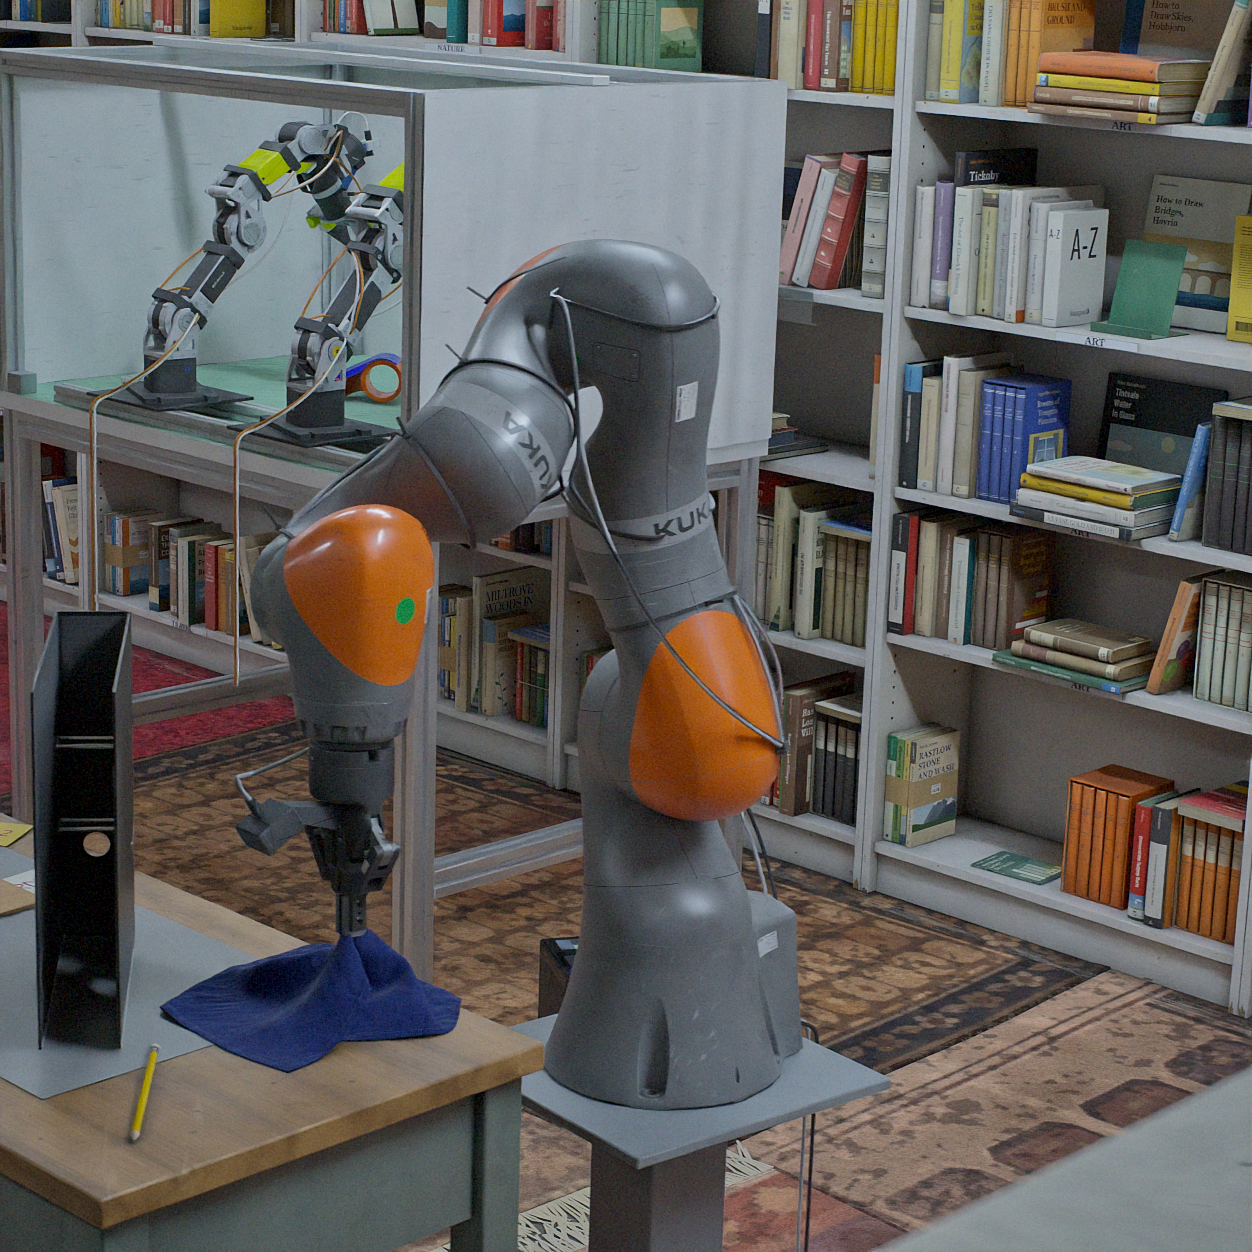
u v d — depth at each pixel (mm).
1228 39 4390
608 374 2608
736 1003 2813
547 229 4407
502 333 2600
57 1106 2329
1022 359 5059
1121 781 4844
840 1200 3913
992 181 4841
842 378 5359
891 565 5003
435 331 4283
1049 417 4846
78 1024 2495
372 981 2538
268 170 4905
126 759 2546
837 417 5382
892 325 4905
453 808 5555
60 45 6937
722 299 4719
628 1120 2756
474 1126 2490
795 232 5073
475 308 4328
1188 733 4934
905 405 4932
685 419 2624
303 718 2454
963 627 4948
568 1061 2828
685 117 4573
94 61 4746
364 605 2399
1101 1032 4542
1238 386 4755
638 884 2791
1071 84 4545
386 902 5026
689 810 2726
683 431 2632
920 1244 336
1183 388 4812
